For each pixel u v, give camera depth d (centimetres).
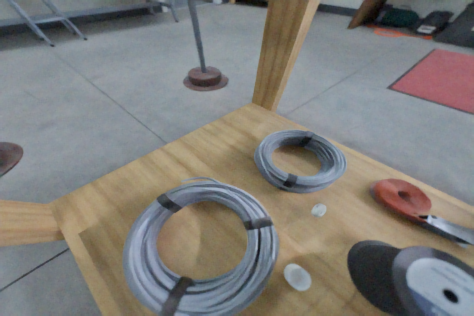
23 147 67.9
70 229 30.1
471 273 19.9
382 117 82.6
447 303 18.2
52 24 166.4
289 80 105.3
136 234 24.8
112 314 23.2
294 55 36.6
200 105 87.4
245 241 29.1
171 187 35.6
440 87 100.7
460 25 139.7
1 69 110.9
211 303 20.2
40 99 89.4
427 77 108.7
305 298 24.4
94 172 60.6
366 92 97.2
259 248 25.9
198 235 29.7
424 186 36.4
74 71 110.1
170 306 19.8
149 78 105.2
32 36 152.7
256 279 21.9
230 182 36.5
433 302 18.2
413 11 169.4
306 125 78.2
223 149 42.6
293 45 33.5
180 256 27.6
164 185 35.9
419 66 119.1
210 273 26.2
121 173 37.7
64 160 63.9
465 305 18.1
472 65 121.1
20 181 58.0
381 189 33.2
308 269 26.7
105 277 25.8
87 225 30.6
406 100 92.3
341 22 193.6
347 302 24.2
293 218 31.7
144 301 20.3
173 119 80.0
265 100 51.2
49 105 86.1
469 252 28.4
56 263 43.0
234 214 32.1
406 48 142.8
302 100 91.3
